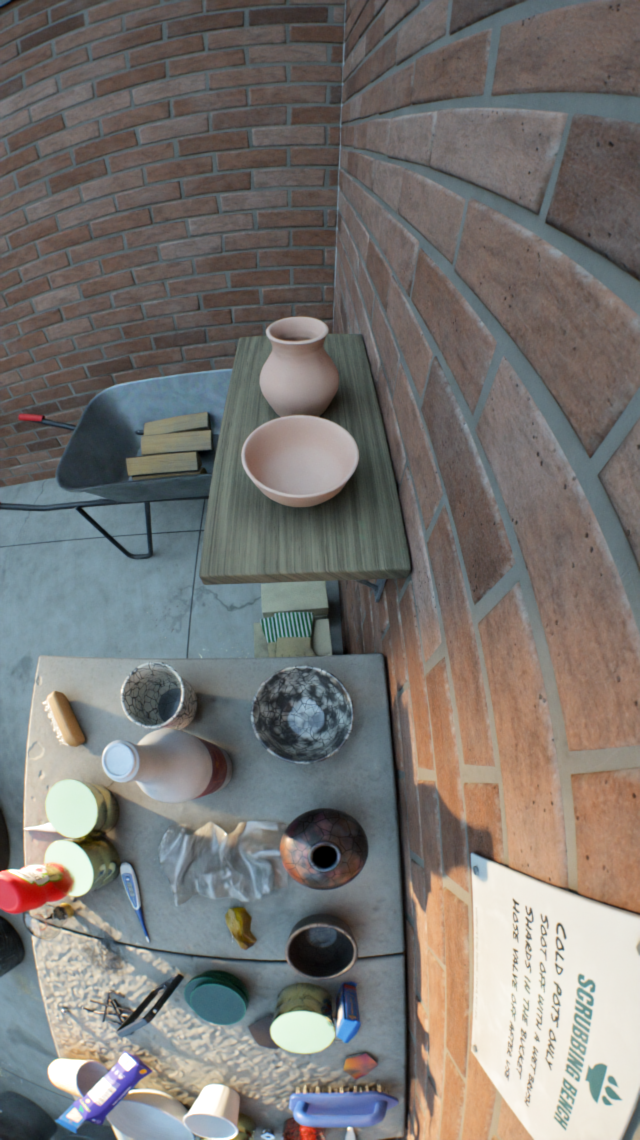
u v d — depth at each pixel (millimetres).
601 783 125
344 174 678
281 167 748
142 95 433
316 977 327
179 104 494
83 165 597
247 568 425
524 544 199
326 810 404
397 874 452
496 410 214
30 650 1449
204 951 387
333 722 527
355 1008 303
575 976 95
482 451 245
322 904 431
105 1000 319
